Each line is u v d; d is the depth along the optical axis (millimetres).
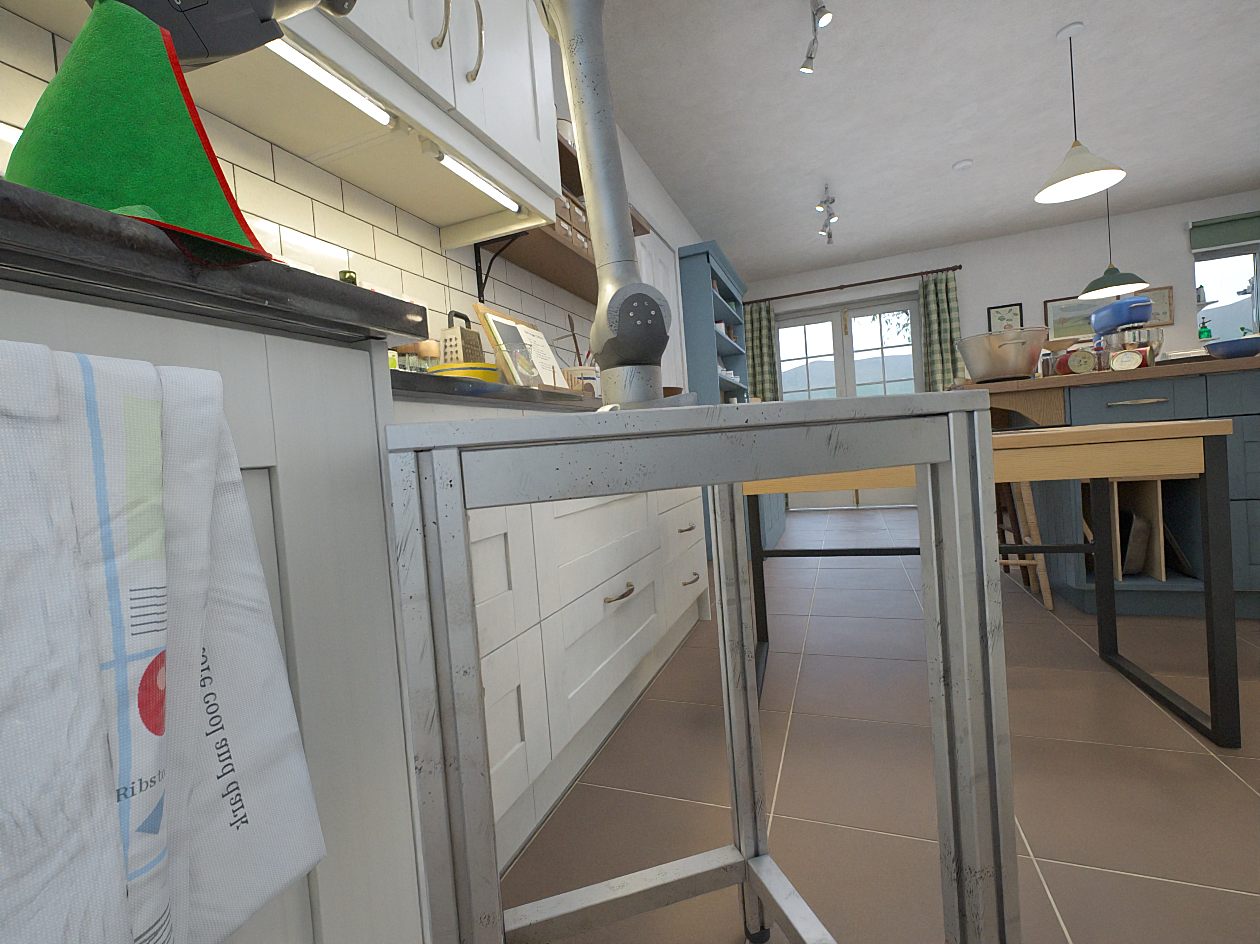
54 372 234
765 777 1280
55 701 221
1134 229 4618
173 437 280
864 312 5539
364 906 414
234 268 329
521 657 1061
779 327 5844
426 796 326
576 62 561
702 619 2458
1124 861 962
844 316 5588
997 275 4985
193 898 284
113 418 254
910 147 3262
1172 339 4567
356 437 434
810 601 2609
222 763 301
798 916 741
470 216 1411
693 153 3138
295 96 914
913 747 1353
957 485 428
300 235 1079
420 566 324
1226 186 4224
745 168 3358
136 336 302
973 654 433
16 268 263
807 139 3085
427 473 332
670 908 938
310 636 387
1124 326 2464
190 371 291
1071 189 2499
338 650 407
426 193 1274
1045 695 1556
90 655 231
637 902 805
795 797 1201
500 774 978
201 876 287
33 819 212
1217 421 1219
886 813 1128
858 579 2930
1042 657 1804
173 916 272
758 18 2169
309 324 401
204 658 297
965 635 431
